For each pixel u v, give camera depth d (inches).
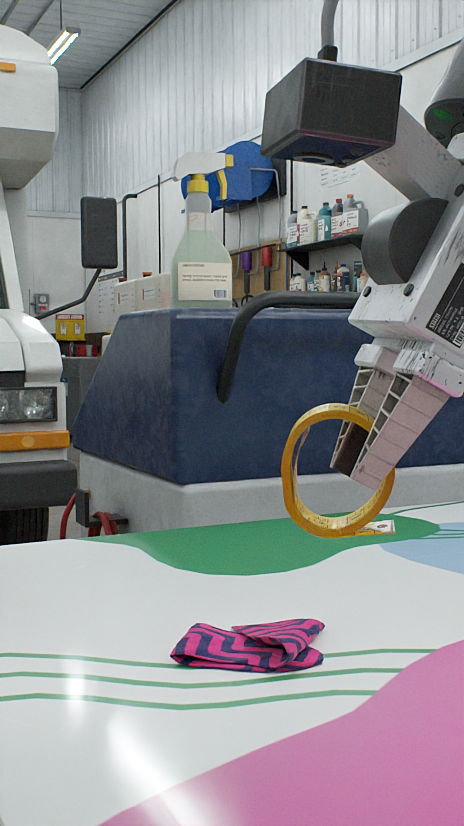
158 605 28.67
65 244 495.90
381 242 16.92
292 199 288.51
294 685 21.72
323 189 274.47
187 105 365.30
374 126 15.69
